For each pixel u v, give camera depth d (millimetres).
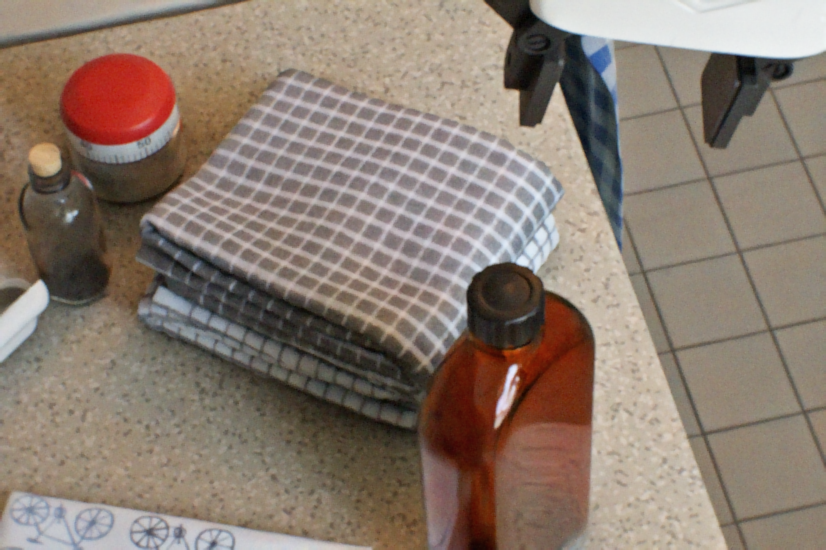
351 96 1150
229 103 1234
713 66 752
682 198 2331
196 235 1080
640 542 1050
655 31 677
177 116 1177
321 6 1277
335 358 1073
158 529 1046
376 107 1143
